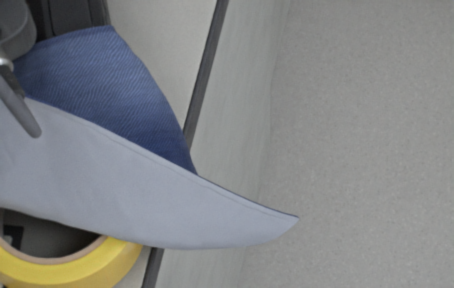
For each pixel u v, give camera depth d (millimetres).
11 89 379
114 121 649
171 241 621
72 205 603
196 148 855
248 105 1169
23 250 683
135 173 590
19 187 604
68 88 642
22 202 610
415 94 1694
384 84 1702
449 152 1657
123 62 646
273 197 1640
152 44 732
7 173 602
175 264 867
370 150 1662
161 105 662
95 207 601
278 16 1510
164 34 734
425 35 1730
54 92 643
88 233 685
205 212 613
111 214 603
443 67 1709
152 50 730
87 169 589
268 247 1612
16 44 403
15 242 681
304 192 1641
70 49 640
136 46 732
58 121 568
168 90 719
